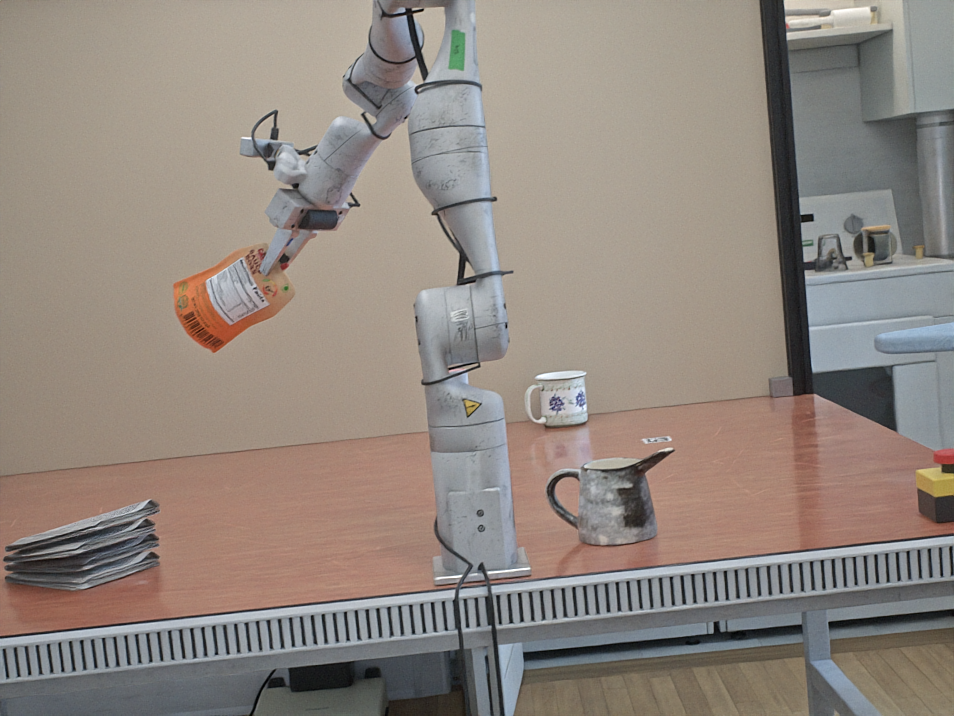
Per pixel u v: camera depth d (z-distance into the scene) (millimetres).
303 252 3017
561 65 2998
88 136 2978
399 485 2497
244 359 3034
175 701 3826
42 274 3002
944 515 1871
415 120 1810
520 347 3052
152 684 3821
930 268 3900
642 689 3711
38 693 1804
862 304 3913
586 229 3033
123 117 2977
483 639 1818
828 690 2951
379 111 2106
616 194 3028
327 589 1850
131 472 2919
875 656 3782
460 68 1802
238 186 2999
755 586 1782
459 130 1794
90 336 3018
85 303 3011
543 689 3786
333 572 1935
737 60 3010
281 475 2711
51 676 1761
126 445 3042
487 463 1814
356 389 3048
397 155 3004
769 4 2962
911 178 4675
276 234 2214
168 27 2963
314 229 2197
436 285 3033
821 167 4671
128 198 2993
